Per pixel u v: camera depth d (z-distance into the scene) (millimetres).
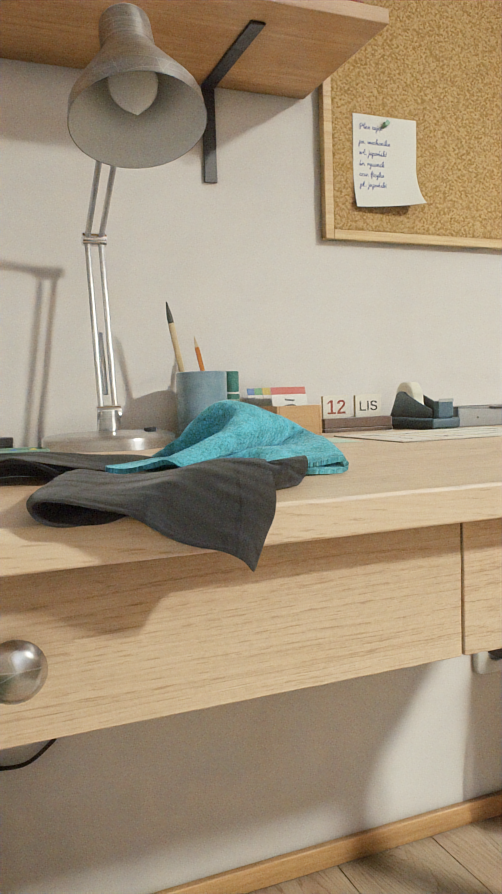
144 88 697
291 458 485
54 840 1051
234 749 1151
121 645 426
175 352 997
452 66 1216
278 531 417
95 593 418
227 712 1143
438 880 1177
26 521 379
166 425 1078
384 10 900
